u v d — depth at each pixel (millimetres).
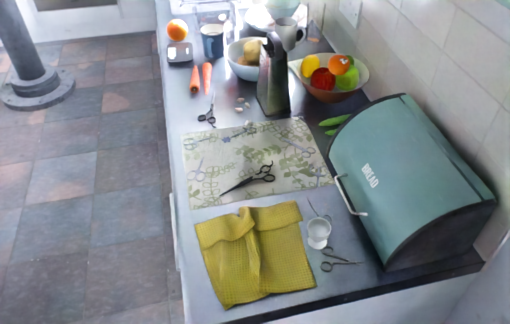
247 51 1280
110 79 2974
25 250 1925
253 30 1594
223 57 1446
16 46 2544
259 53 1276
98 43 3358
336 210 950
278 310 775
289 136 1138
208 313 771
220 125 1173
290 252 866
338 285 813
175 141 1123
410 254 802
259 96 1236
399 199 817
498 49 730
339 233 903
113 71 3052
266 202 967
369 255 863
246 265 843
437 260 849
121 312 1710
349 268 840
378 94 1214
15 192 2186
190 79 1344
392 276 828
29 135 2522
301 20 1591
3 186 2217
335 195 983
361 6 1225
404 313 951
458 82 851
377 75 1200
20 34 2522
